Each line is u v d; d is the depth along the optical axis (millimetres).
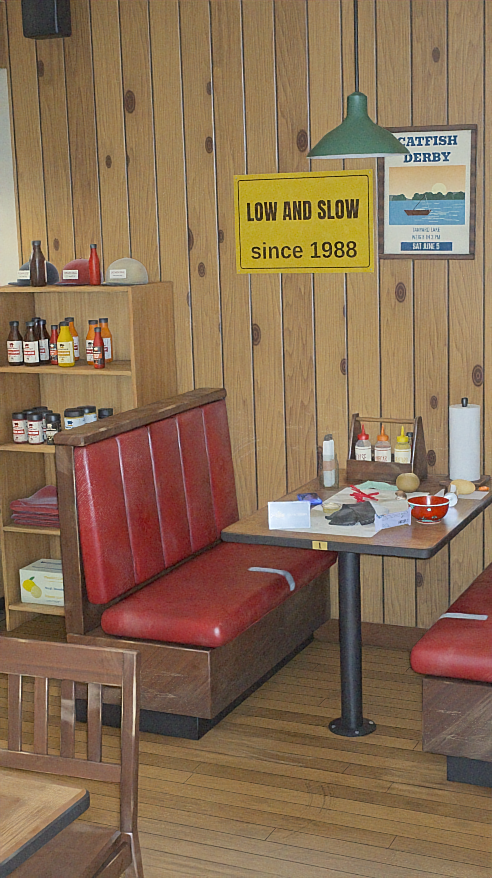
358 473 4971
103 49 5350
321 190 5059
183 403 5030
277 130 5093
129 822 2873
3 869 2134
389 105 4886
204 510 5147
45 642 2947
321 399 5221
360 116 4301
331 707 4675
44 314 5695
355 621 4387
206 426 5205
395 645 5270
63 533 4462
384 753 4269
